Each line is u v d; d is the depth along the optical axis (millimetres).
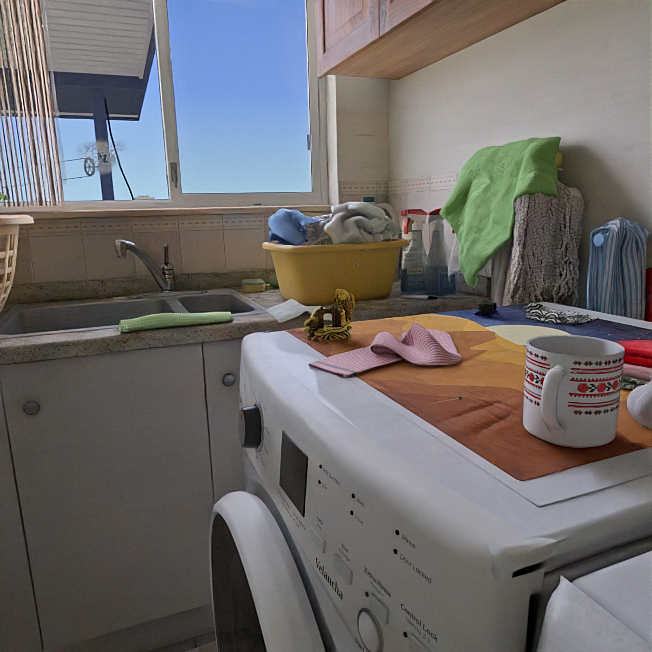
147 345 1220
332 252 1446
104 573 1313
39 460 1207
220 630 940
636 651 262
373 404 589
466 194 1440
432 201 1790
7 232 1279
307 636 518
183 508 1359
